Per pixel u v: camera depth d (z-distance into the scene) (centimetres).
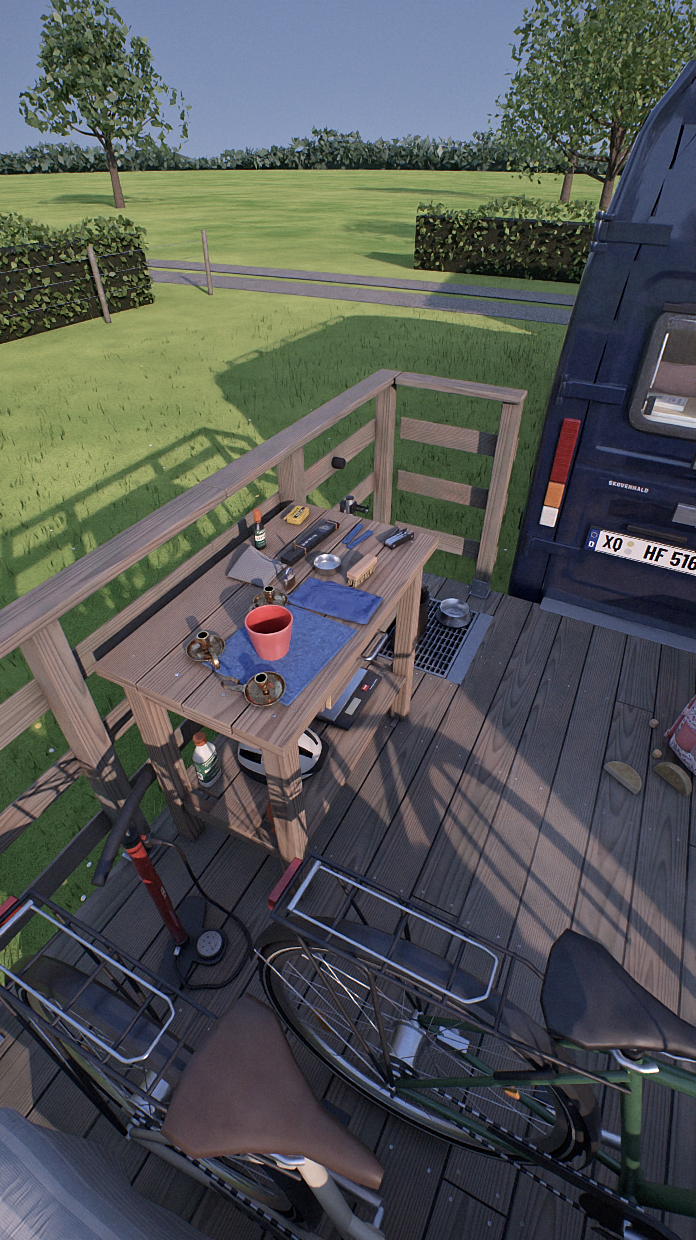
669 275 187.3
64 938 157.3
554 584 275.0
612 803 192.1
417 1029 110.1
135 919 161.7
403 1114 127.8
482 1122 126.9
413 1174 119.9
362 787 196.9
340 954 87.5
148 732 146.3
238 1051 71.6
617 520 242.9
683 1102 129.2
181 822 174.3
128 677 127.3
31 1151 70.6
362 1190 99.7
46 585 120.8
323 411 203.3
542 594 281.5
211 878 171.5
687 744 195.5
